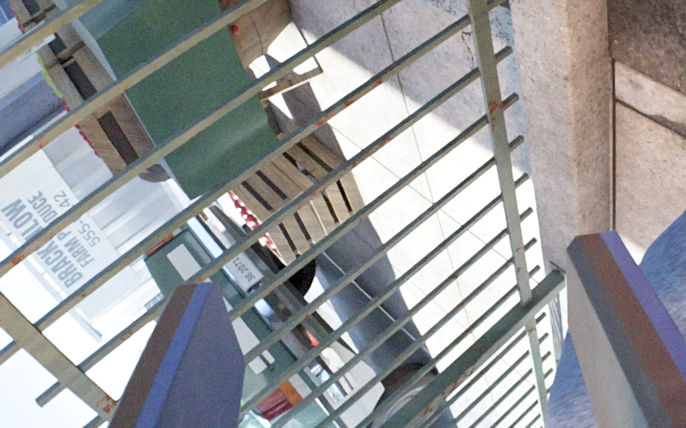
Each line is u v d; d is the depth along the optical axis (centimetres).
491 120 144.7
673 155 154.7
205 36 90.6
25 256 83.3
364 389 158.9
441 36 123.8
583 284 10.8
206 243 458.1
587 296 10.5
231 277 437.3
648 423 7.8
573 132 156.2
